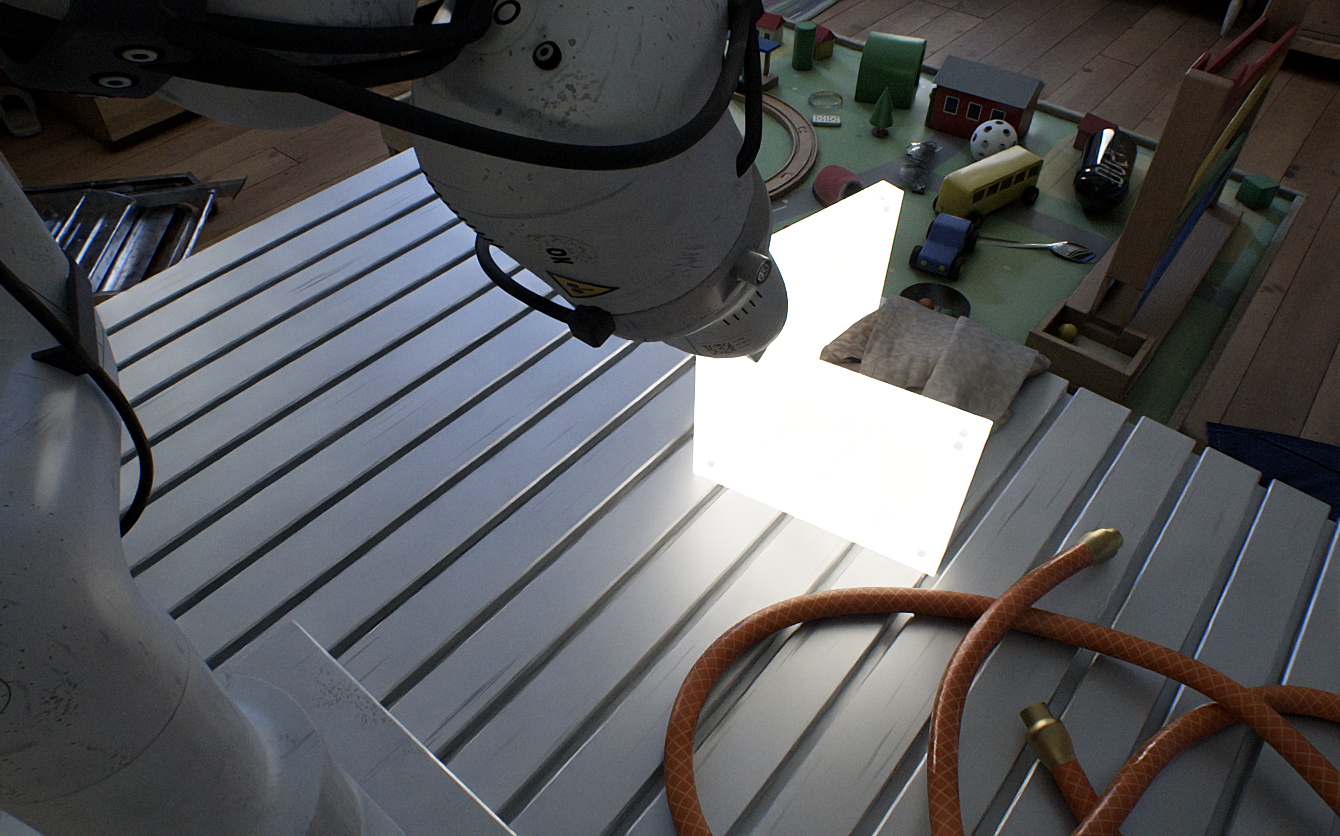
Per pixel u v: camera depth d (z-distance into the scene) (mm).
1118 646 519
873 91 1602
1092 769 487
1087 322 1128
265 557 583
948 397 657
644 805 485
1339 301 2066
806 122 1548
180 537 597
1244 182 1384
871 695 519
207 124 2627
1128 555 589
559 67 201
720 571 578
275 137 2567
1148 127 2651
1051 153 1498
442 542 593
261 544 592
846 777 485
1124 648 518
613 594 579
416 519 607
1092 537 570
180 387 696
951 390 660
